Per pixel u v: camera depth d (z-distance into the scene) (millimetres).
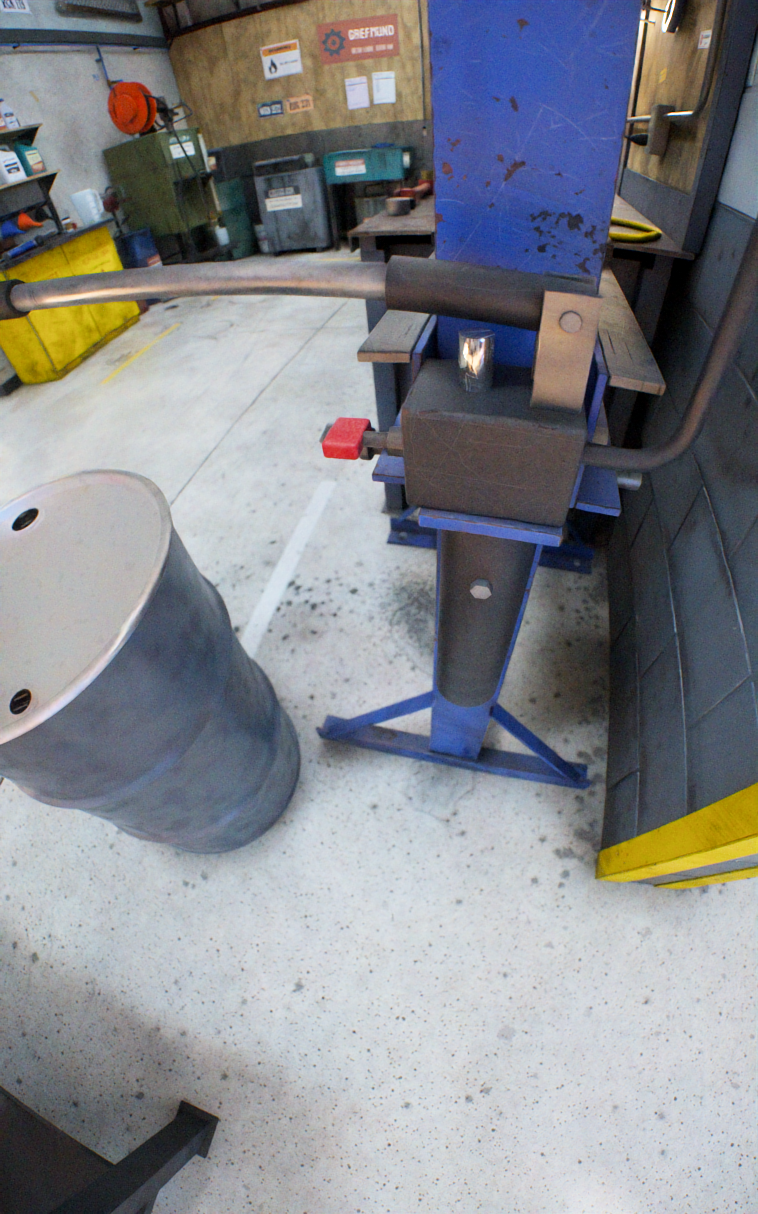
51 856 989
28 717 401
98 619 491
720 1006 678
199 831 812
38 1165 465
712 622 629
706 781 555
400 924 874
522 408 248
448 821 996
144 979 820
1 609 521
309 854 978
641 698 891
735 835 446
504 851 942
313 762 1106
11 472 2136
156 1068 709
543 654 1217
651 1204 486
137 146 2759
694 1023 670
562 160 189
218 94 3316
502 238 235
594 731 1078
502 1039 715
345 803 1041
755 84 414
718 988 699
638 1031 683
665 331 916
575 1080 649
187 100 3383
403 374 1208
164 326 3196
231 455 1893
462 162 204
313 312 2908
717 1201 462
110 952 854
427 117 3253
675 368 855
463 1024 742
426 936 854
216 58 3022
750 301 168
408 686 1203
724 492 623
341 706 1187
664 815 659
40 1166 465
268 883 944
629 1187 513
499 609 390
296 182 3558
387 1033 744
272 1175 588
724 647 580
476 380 254
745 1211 437
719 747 542
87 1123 634
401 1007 773
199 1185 574
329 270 220
